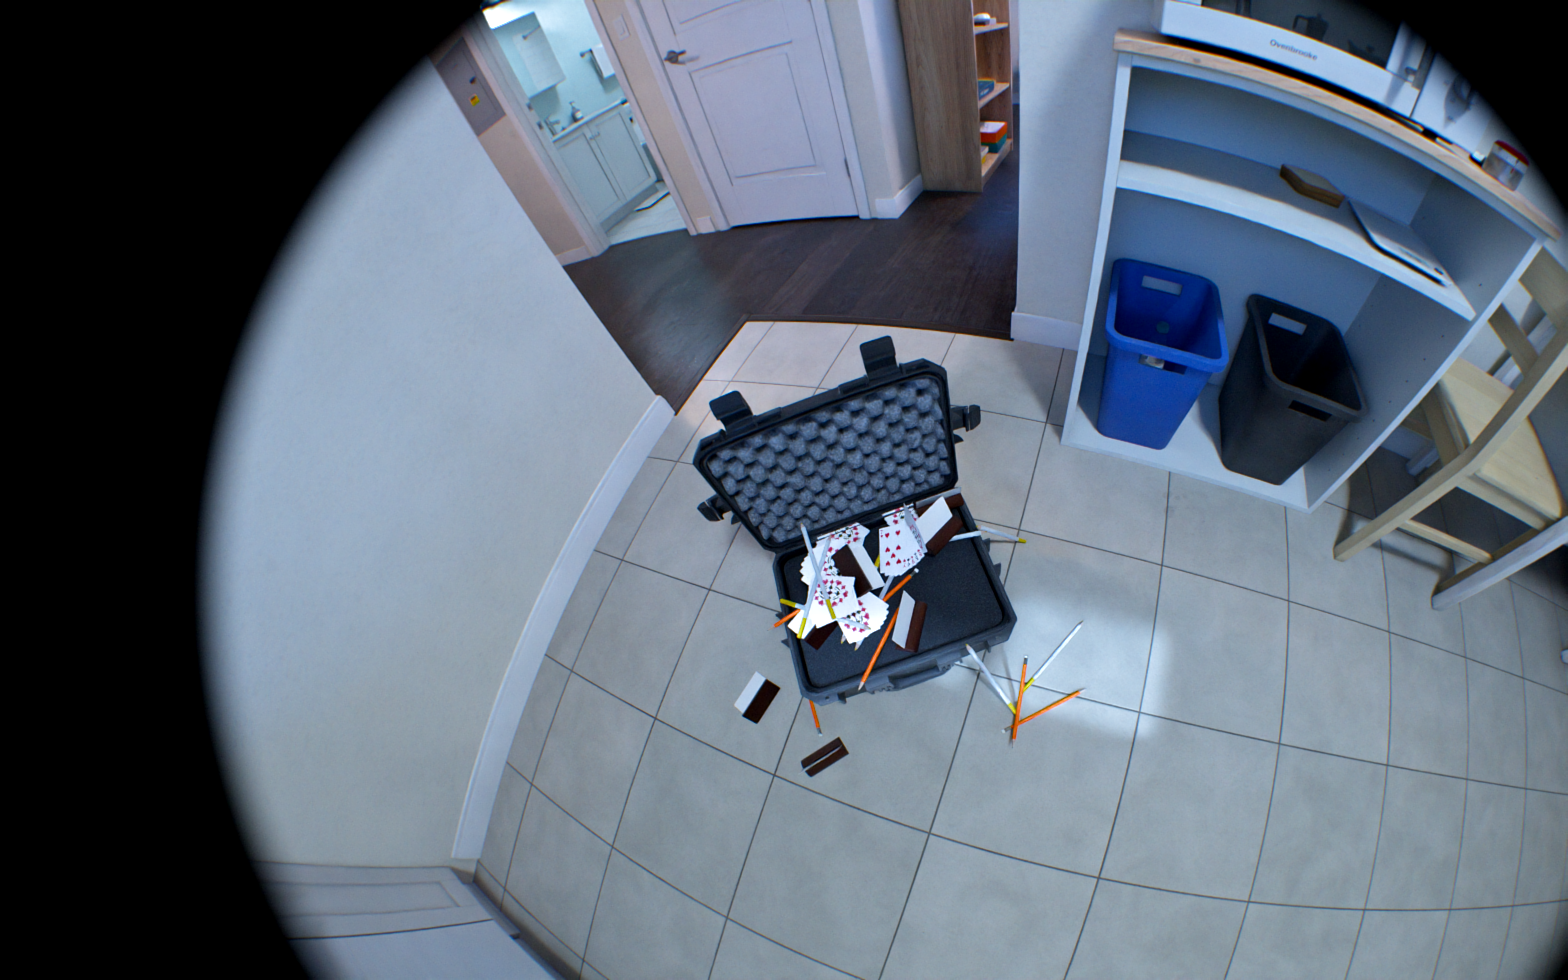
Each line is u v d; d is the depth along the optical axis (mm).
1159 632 912
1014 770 840
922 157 1654
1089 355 1213
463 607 776
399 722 618
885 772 861
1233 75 296
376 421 481
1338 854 675
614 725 941
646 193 2453
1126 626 925
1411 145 239
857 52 1015
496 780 889
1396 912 586
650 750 912
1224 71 291
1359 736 762
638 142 2102
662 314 1607
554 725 952
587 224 1933
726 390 1329
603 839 836
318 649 426
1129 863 746
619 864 811
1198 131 568
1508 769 630
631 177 2231
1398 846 647
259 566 293
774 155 1485
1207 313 867
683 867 807
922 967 706
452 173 404
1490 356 604
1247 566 945
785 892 780
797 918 758
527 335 758
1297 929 631
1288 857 696
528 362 788
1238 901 682
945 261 1504
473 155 421
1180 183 496
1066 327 1186
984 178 1770
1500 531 880
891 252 1569
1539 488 466
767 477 737
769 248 1717
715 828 838
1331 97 251
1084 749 841
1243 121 508
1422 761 706
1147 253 874
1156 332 1041
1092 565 985
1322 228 449
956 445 1143
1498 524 890
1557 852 479
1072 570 985
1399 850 643
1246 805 754
